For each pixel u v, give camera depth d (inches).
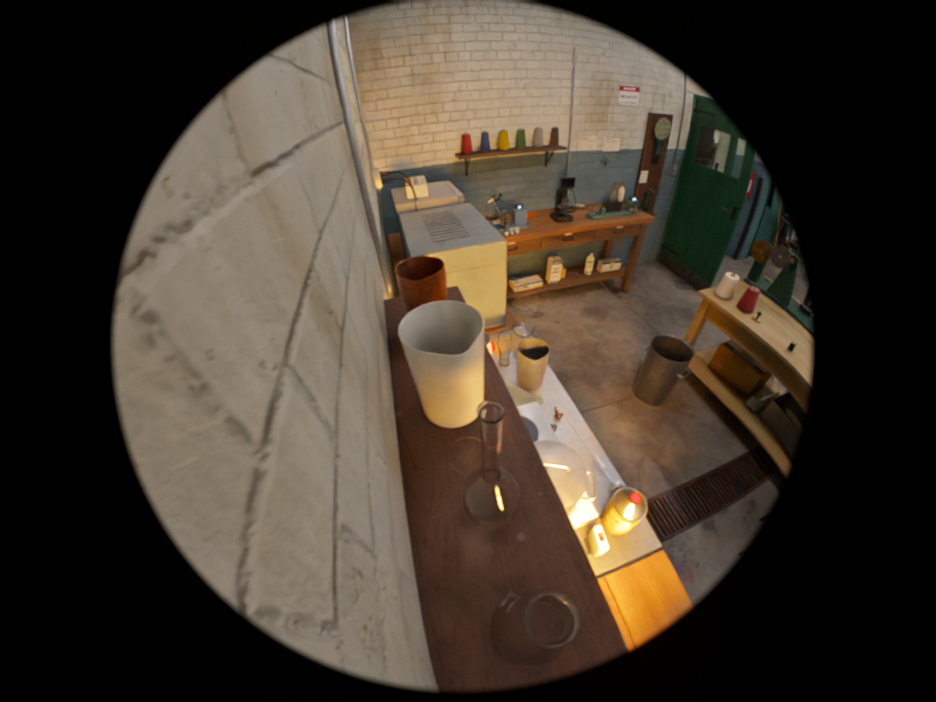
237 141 4.95
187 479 2.62
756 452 73.39
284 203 7.23
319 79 15.27
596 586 11.93
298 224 8.13
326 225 11.70
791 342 56.36
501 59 85.96
